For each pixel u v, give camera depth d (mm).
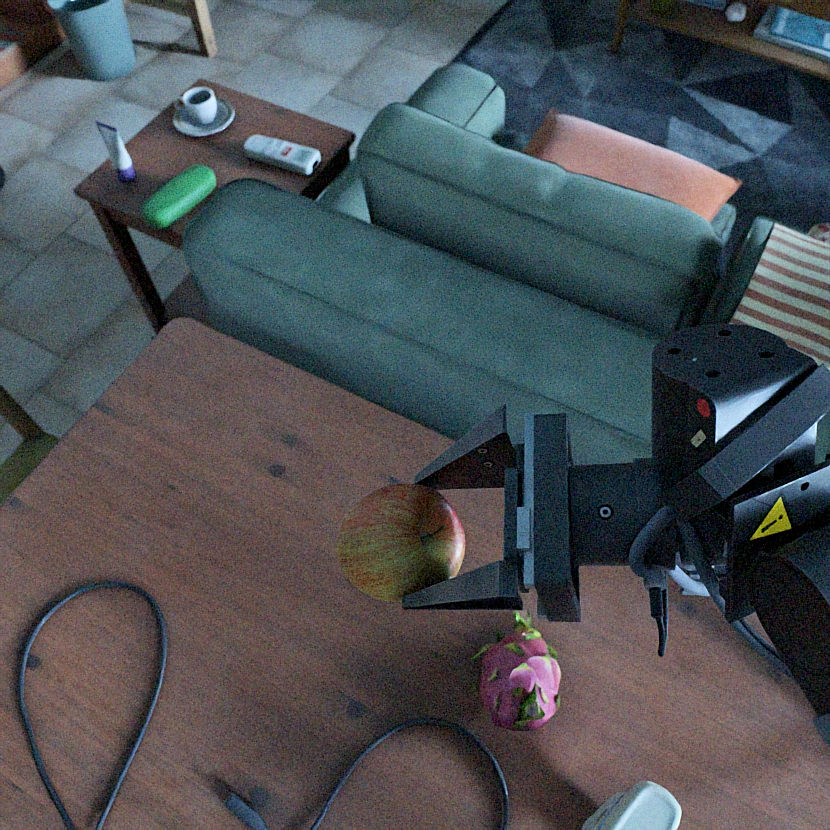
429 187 963
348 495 830
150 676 729
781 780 674
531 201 909
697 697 715
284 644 745
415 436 870
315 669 732
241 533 807
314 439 869
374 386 1014
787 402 320
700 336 362
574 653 738
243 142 1440
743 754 687
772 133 2296
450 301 919
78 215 2135
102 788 675
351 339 951
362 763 687
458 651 739
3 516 820
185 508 824
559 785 676
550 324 898
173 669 733
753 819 657
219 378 916
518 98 2391
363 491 833
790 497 334
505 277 958
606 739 696
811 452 347
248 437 871
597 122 2324
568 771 682
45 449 1208
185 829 658
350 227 993
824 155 2242
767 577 332
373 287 934
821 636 307
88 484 841
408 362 924
